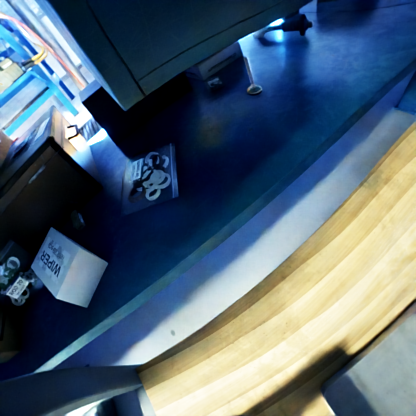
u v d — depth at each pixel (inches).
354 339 9.45
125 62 7.49
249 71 20.34
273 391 9.56
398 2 22.91
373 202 12.74
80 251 15.02
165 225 17.46
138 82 8.34
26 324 17.47
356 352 9.10
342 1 28.90
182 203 17.96
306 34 26.64
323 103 18.19
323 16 28.35
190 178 19.04
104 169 24.87
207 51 8.90
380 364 8.46
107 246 18.58
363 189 13.46
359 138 26.54
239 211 15.77
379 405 7.86
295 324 11.16
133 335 24.11
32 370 14.59
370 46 20.36
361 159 24.96
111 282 16.51
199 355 12.05
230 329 12.34
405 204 11.72
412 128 14.05
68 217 22.46
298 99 19.55
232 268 24.54
